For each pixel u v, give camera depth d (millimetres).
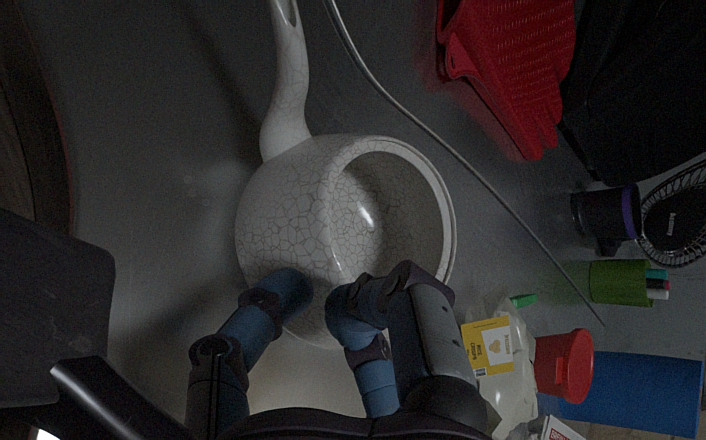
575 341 440
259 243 184
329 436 69
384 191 258
